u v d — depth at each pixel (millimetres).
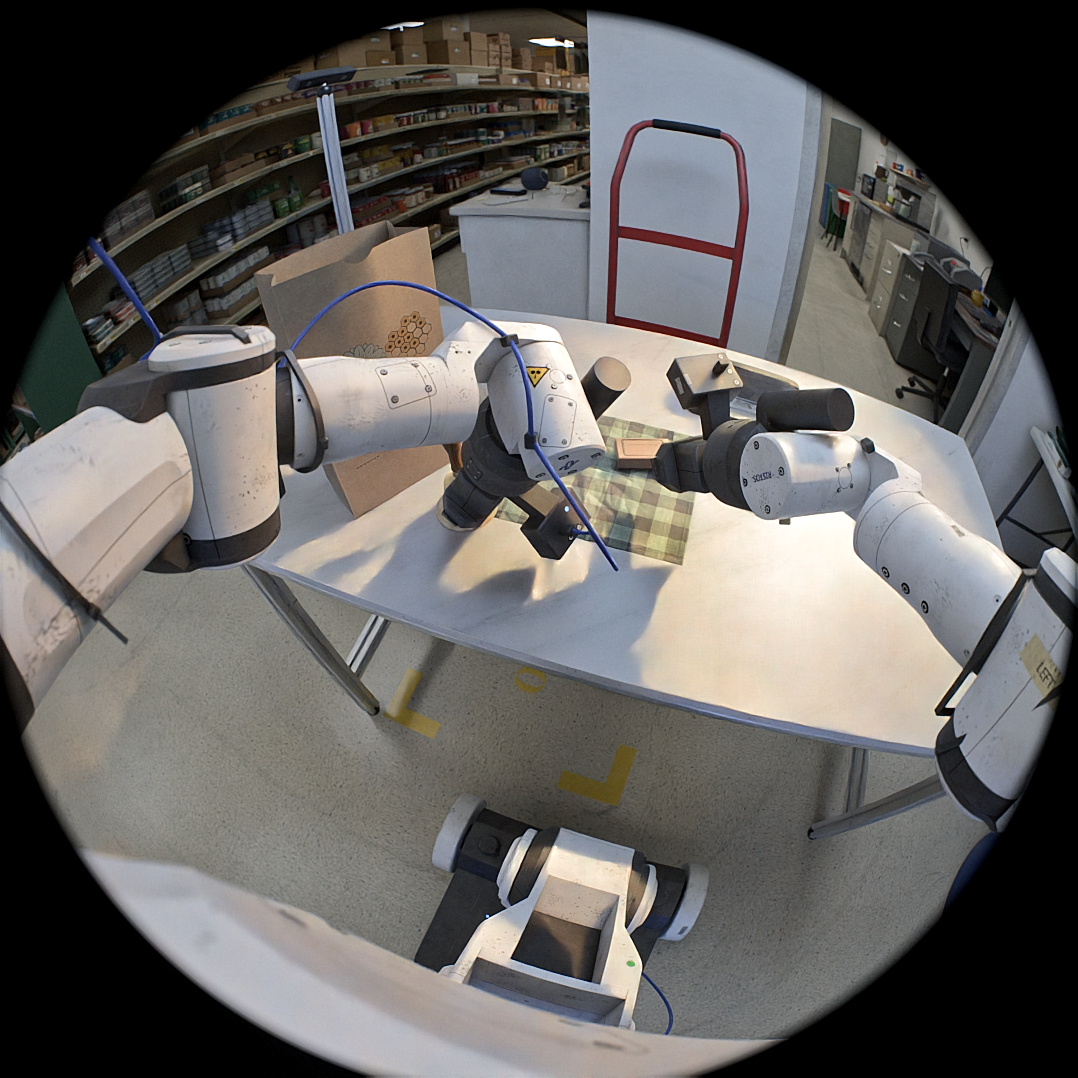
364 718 1259
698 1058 53
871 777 1051
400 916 928
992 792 127
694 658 514
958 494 655
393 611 570
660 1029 703
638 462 672
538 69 4186
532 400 365
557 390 364
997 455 1120
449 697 1297
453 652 1379
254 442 227
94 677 1286
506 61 3477
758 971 770
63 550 114
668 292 1354
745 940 837
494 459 431
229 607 1483
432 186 2902
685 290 1325
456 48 2622
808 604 545
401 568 601
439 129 3077
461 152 2966
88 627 136
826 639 514
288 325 413
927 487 664
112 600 155
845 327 2664
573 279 1484
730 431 423
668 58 710
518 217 1352
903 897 792
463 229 1448
